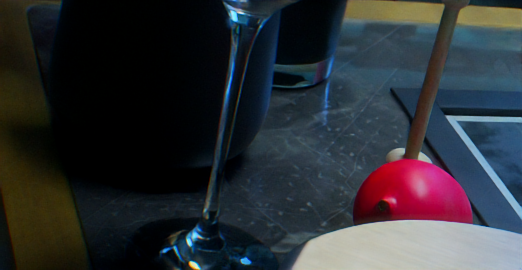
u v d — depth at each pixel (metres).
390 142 0.664
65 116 0.564
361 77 0.719
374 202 0.531
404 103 0.700
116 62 0.542
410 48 0.767
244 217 0.572
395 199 0.526
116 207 0.552
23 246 0.509
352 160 0.639
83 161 0.575
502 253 0.449
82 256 0.515
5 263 0.520
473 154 0.671
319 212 0.592
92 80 0.548
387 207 0.524
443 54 0.574
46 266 0.502
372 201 0.532
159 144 0.557
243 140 0.585
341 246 0.427
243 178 0.599
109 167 0.577
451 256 0.439
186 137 0.560
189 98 0.552
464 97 0.724
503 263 0.443
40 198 0.541
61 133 0.590
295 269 0.409
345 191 0.613
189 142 0.562
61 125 0.596
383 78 0.725
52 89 0.570
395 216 0.525
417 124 0.588
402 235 0.442
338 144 0.649
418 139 0.591
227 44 0.551
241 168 0.606
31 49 0.650
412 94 0.711
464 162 0.661
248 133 0.586
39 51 0.651
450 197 0.537
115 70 0.543
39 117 0.596
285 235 0.569
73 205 0.545
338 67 0.722
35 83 0.622
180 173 0.589
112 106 0.549
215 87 0.557
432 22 0.809
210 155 0.573
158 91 0.547
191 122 0.558
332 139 0.652
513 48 0.805
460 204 0.543
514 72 0.775
